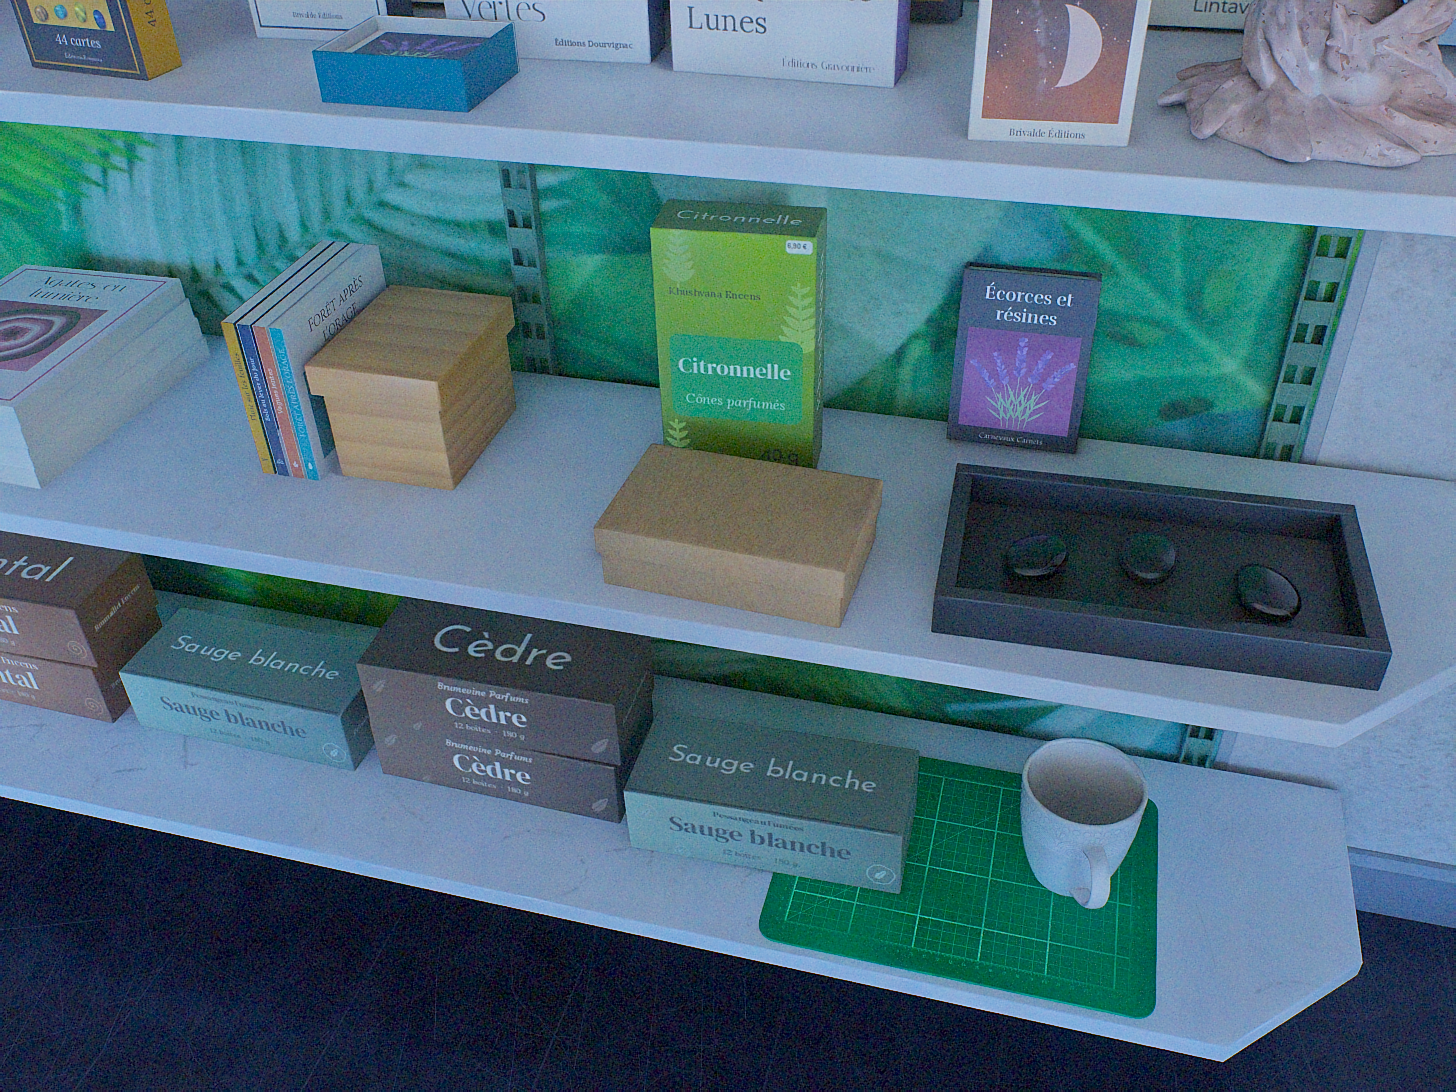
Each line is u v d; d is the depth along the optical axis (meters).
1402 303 0.880
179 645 1.205
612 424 1.019
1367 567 0.806
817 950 1.003
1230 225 0.880
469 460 0.969
